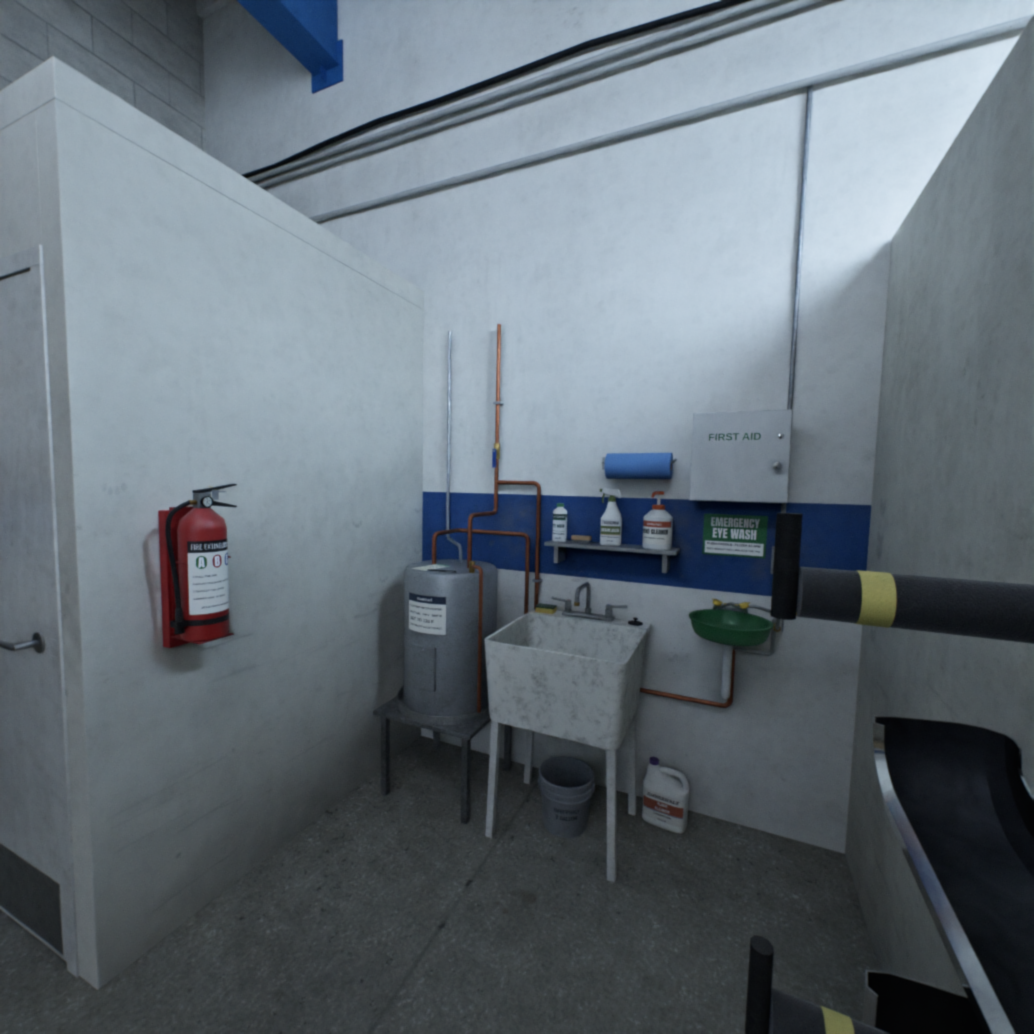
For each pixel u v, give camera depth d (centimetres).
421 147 262.0
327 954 152.7
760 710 209.5
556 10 227.6
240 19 311.2
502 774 249.2
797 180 192.4
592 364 230.7
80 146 127.2
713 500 198.2
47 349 130.9
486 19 242.3
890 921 144.7
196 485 159.1
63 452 130.6
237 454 171.6
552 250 235.4
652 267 216.9
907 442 152.6
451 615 214.0
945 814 72.6
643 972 149.1
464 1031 132.1
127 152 136.9
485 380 254.5
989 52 167.2
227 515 169.4
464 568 228.6
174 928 159.8
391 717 222.6
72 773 138.9
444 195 258.0
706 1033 132.8
